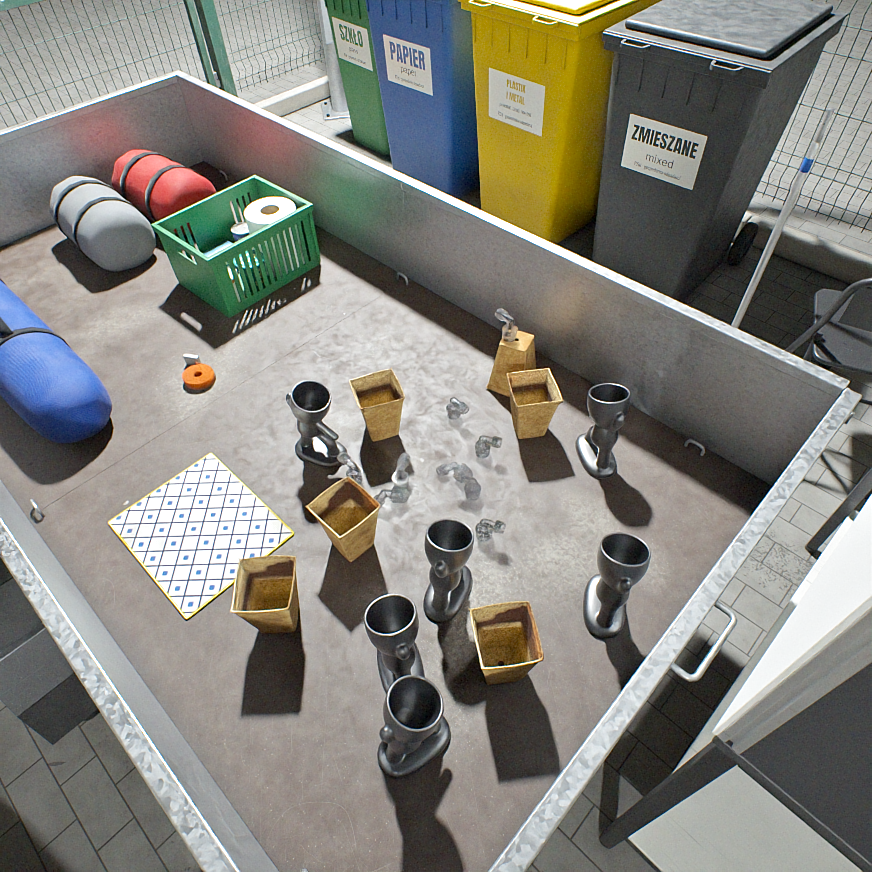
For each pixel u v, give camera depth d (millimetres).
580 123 2564
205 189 2172
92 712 1364
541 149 2635
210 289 1896
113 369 1796
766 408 1359
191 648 1252
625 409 1370
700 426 1522
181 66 4749
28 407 1502
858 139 3678
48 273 2117
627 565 1096
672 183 2314
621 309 1487
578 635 1247
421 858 1013
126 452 1591
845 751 741
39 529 1447
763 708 651
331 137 3889
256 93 4372
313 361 1794
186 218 1956
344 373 1758
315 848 1026
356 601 1308
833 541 1695
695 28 2012
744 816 1286
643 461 1526
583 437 1558
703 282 2826
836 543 1691
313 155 2027
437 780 1086
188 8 3430
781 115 2274
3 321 1613
